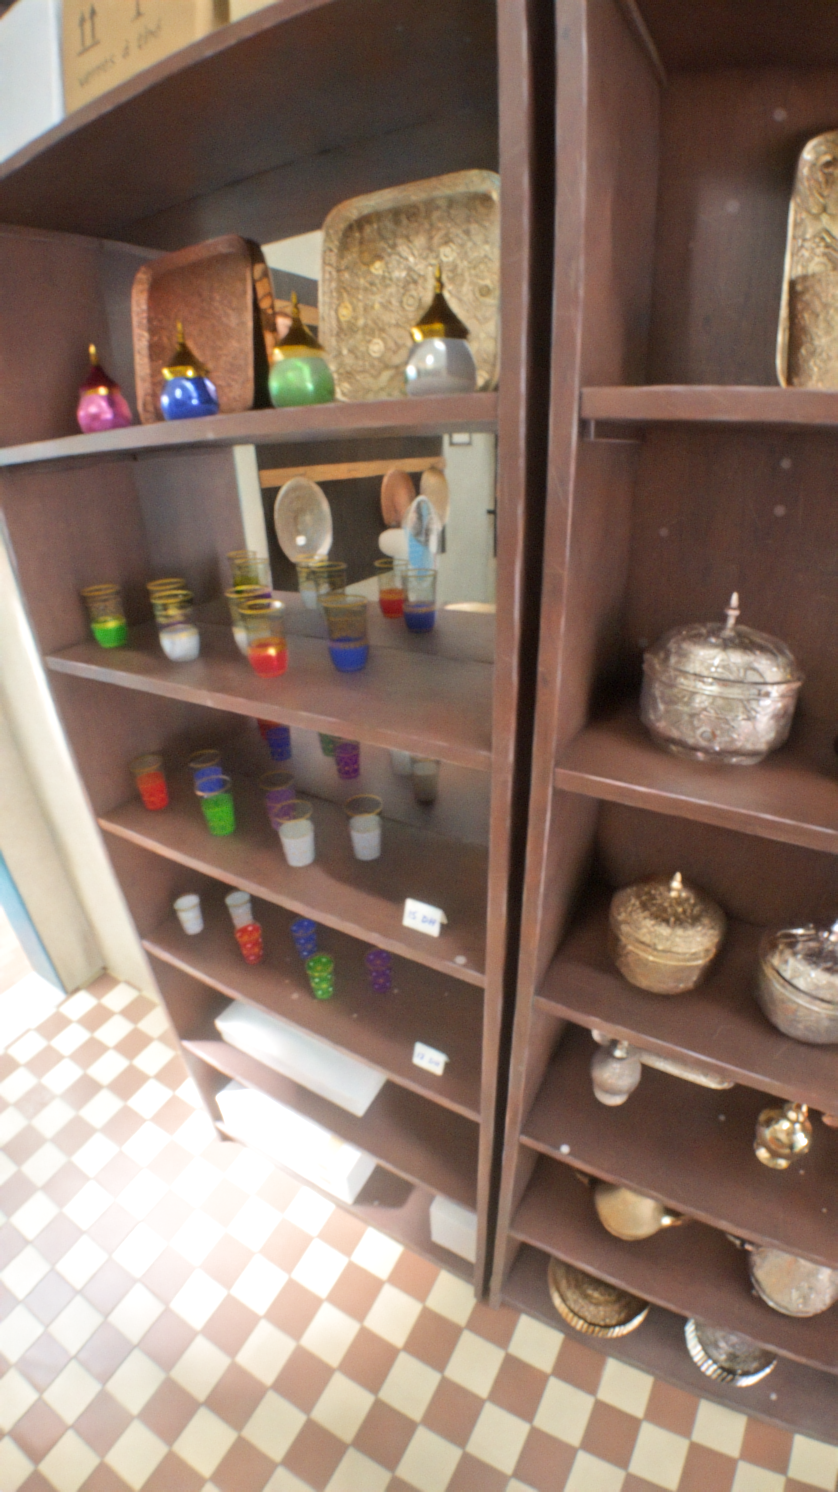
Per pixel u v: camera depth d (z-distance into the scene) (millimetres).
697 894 667
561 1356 1098
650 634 671
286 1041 1249
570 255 354
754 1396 931
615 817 796
